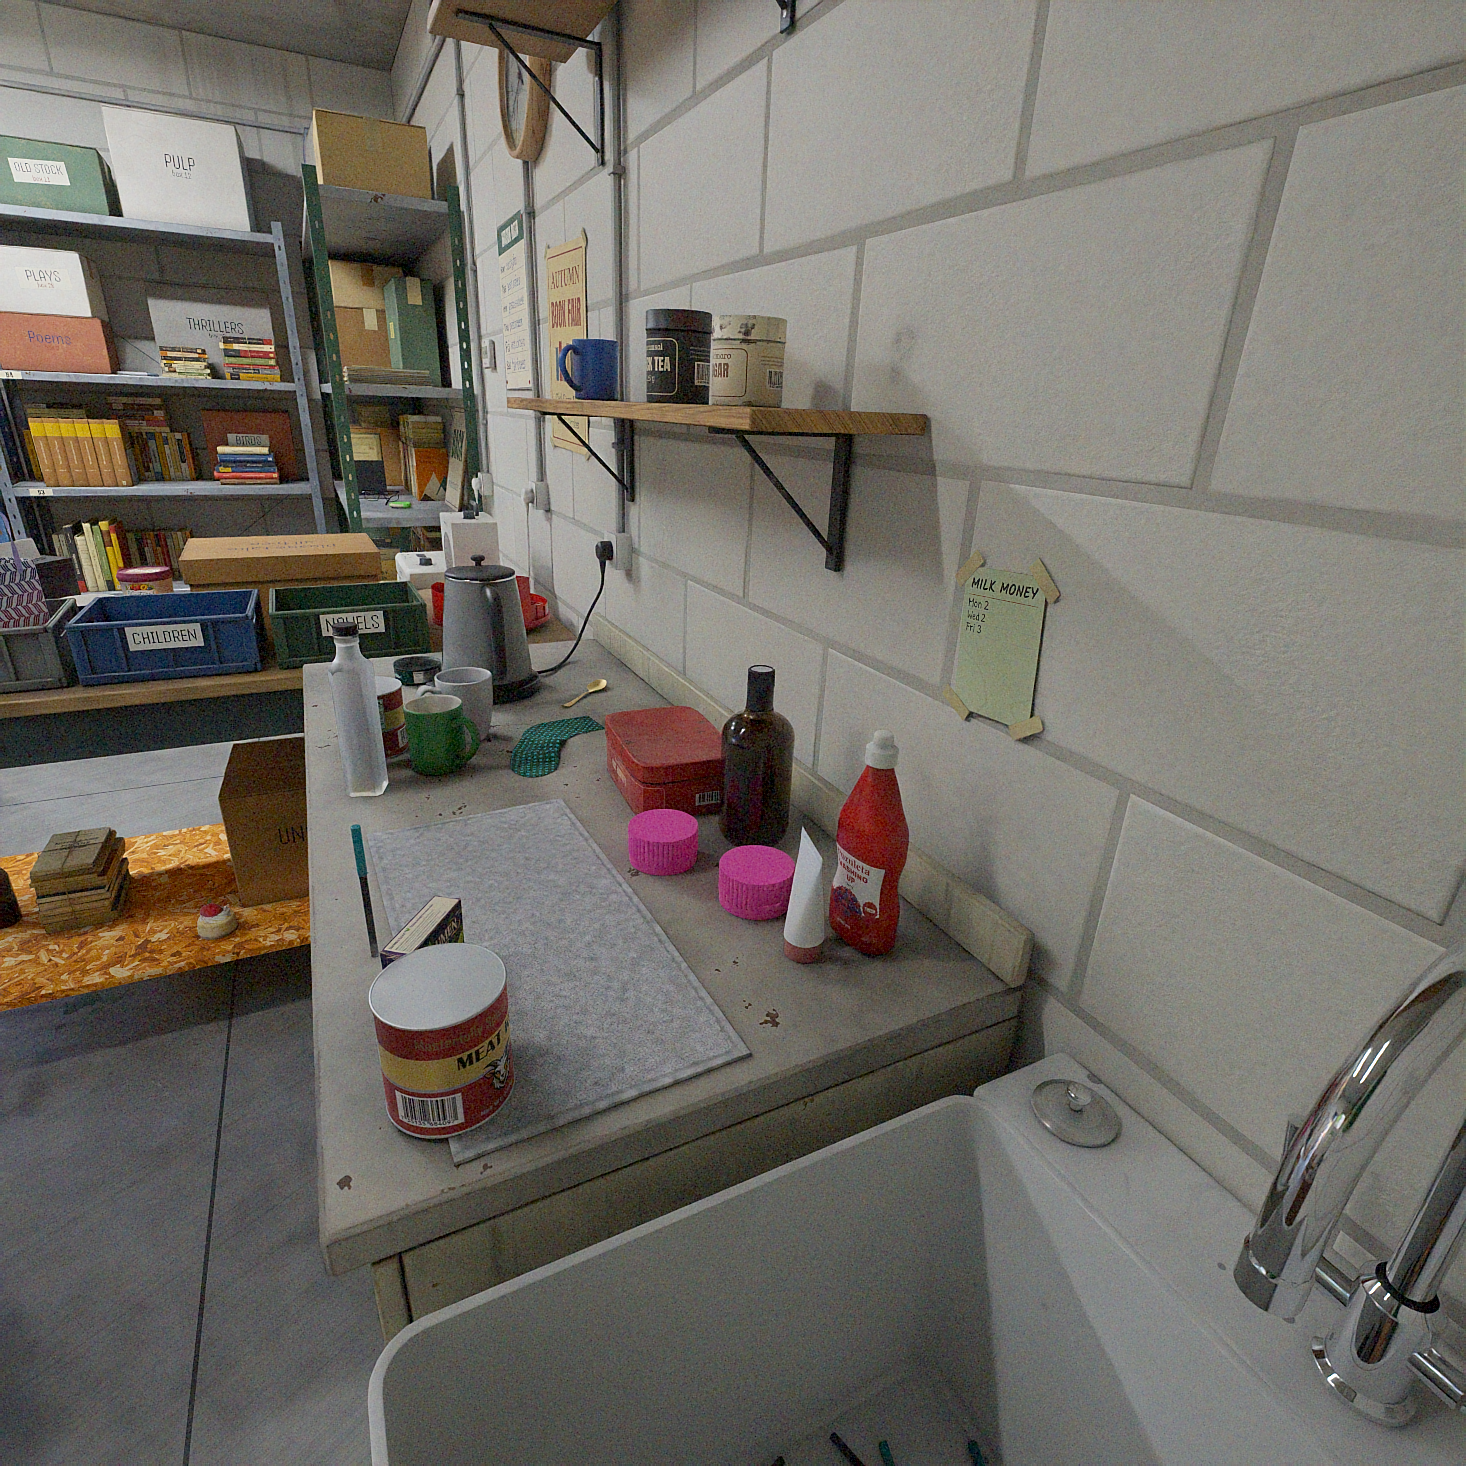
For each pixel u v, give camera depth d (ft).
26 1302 4.317
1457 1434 1.545
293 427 12.542
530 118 5.601
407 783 3.652
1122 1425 1.910
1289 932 1.821
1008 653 2.452
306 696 4.634
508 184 6.786
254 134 11.154
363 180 8.289
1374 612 1.589
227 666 5.294
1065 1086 2.283
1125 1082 2.294
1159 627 2.005
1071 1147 2.121
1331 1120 1.006
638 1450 2.078
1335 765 1.689
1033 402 2.256
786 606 3.629
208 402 11.965
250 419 11.778
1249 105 1.664
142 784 9.921
